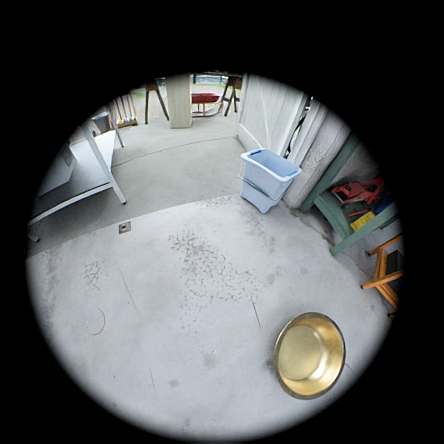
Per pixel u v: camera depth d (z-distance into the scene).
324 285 0.812
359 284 0.828
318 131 0.599
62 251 0.792
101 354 0.572
